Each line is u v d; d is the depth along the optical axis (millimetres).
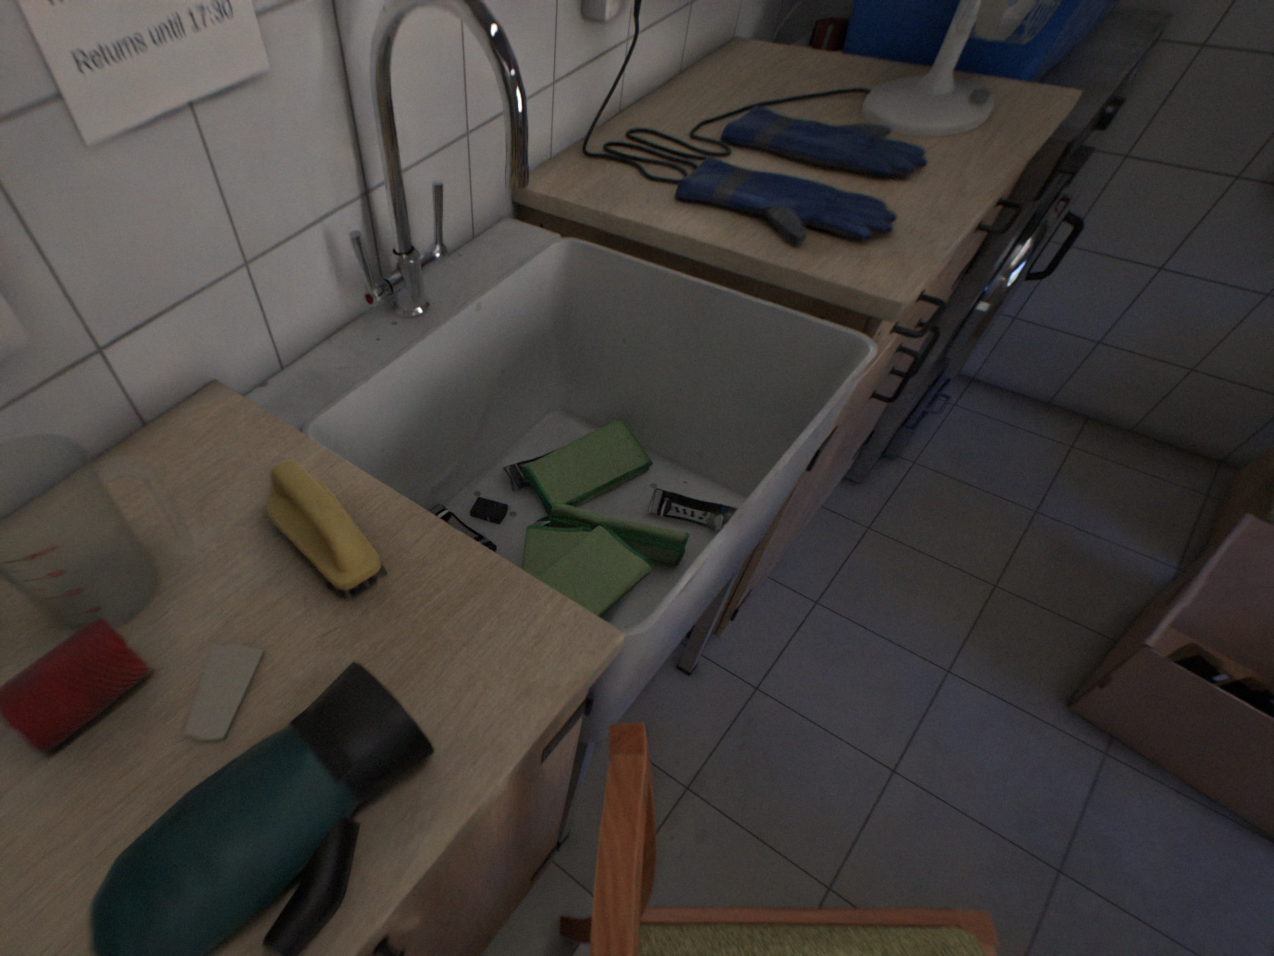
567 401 1209
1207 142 1388
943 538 1659
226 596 616
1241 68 1299
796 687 1470
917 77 1069
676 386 1032
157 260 685
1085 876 1214
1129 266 1591
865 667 1482
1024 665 1452
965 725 1389
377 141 808
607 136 1090
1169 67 1357
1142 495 1680
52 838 500
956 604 1551
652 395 1073
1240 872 1196
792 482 903
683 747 1415
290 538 607
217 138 666
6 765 538
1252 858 1207
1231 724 1133
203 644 588
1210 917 1162
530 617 574
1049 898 1199
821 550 1671
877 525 1699
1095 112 1106
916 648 1497
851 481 1789
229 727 537
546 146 1045
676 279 922
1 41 509
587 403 1179
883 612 1556
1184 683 1149
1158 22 1272
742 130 1009
